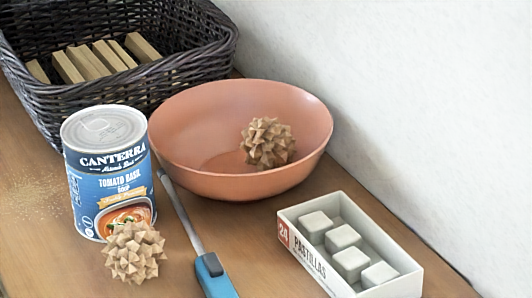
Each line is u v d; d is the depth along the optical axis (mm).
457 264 1004
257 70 1313
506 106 856
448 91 931
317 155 1058
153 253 959
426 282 980
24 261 1022
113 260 948
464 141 931
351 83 1098
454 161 956
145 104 1176
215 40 1261
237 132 1183
